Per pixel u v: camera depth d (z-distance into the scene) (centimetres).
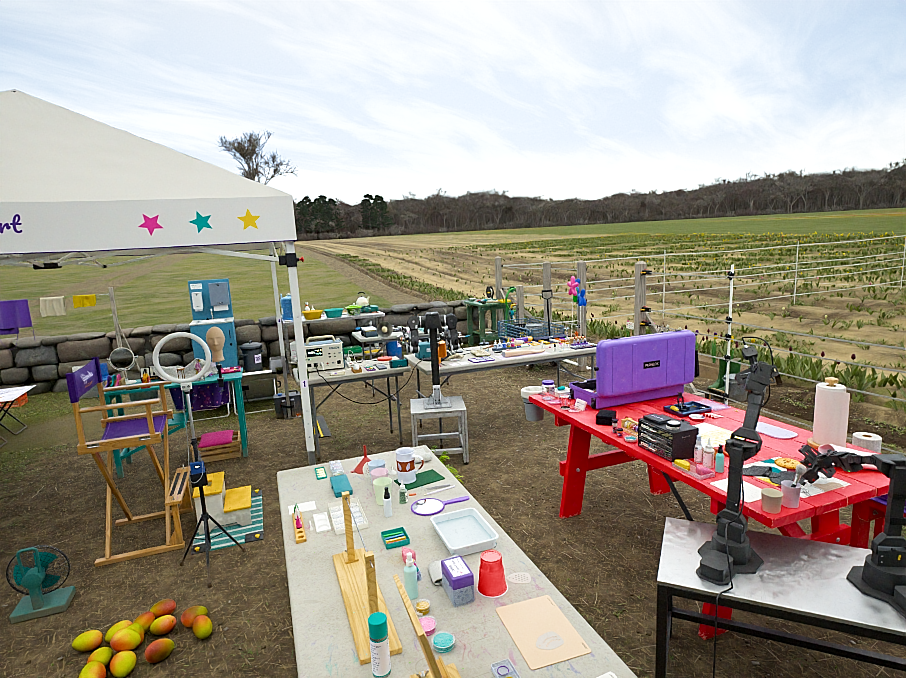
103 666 227.9
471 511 201.9
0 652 248.7
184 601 279.1
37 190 240.8
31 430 584.5
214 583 293.3
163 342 281.1
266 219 264.4
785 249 2459.4
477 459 445.0
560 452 451.1
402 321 917.7
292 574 173.2
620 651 230.7
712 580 185.5
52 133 302.7
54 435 563.3
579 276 703.8
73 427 587.8
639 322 598.0
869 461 178.9
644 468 411.8
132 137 304.0
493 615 149.4
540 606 151.7
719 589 182.0
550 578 283.1
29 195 235.5
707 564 187.3
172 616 256.9
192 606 262.5
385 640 127.9
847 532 252.6
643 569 286.8
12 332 685.6
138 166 277.3
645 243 3363.5
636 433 276.3
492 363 472.2
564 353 497.0
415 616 103.2
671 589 187.2
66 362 757.8
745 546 192.6
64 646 250.5
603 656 132.8
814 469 212.2
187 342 805.5
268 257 269.4
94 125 312.9
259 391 646.4
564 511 342.5
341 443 497.9
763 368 197.2
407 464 233.2
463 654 135.7
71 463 481.3
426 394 649.6
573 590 272.5
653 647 232.1
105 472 320.8
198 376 289.5
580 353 503.2
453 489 228.0
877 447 262.4
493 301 886.2
